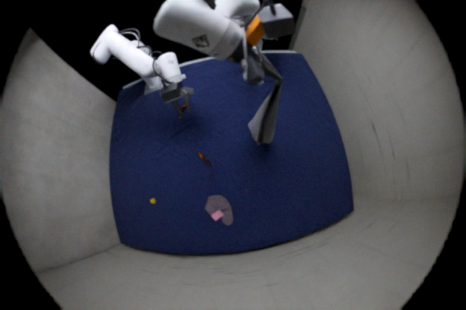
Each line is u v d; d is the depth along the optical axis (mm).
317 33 922
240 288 349
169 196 678
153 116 800
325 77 1114
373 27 297
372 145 697
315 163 679
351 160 980
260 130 483
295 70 836
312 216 610
